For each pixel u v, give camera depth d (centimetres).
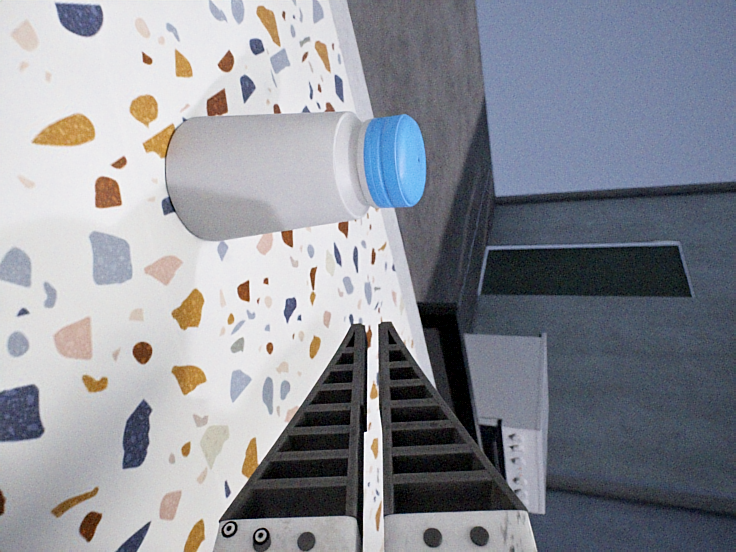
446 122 424.4
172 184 22.3
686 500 340.4
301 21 34.1
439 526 11.9
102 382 19.4
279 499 13.6
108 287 19.7
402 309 54.7
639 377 435.2
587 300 520.7
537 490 204.8
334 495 13.4
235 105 27.3
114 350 19.9
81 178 18.6
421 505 13.6
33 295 16.9
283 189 20.9
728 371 418.6
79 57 18.6
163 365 22.3
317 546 11.9
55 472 17.6
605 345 470.6
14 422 16.3
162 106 22.3
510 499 12.3
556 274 571.9
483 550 11.4
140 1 21.2
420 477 13.0
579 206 652.8
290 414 32.5
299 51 33.9
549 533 356.0
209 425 25.2
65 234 18.0
